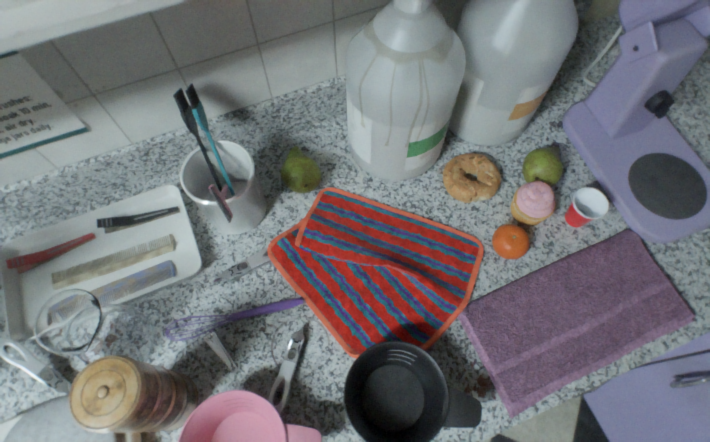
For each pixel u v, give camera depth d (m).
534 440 1.407
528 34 0.562
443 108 0.588
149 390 0.458
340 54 0.676
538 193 0.657
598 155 0.718
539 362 0.606
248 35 0.582
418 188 0.726
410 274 0.642
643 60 0.616
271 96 0.695
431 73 0.539
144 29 0.520
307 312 0.645
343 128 0.774
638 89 0.641
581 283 0.649
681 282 0.660
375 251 0.663
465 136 0.747
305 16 0.592
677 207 0.678
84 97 0.566
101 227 0.673
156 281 0.659
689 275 0.664
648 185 0.693
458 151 0.754
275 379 0.609
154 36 0.532
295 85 0.695
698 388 0.915
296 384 0.606
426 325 0.632
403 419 0.584
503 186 0.726
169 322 0.641
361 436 0.527
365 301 0.647
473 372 0.611
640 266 0.659
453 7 0.684
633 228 0.679
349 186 0.728
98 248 0.684
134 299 0.641
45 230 0.675
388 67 0.536
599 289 0.646
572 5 0.575
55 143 0.610
